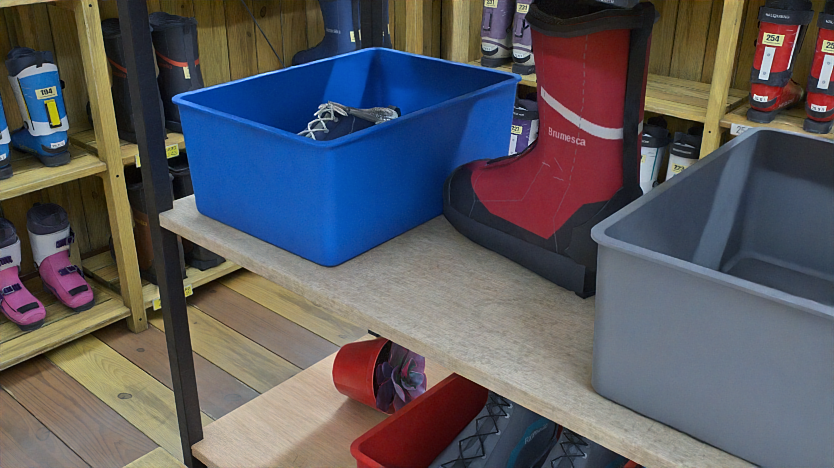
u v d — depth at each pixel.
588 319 0.806
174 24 2.168
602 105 0.767
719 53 2.367
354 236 0.907
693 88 2.761
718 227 0.849
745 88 2.764
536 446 1.088
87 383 2.086
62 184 2.373
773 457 0.599
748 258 0.917
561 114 0.795
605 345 0.665
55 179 1.994
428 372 1.361
